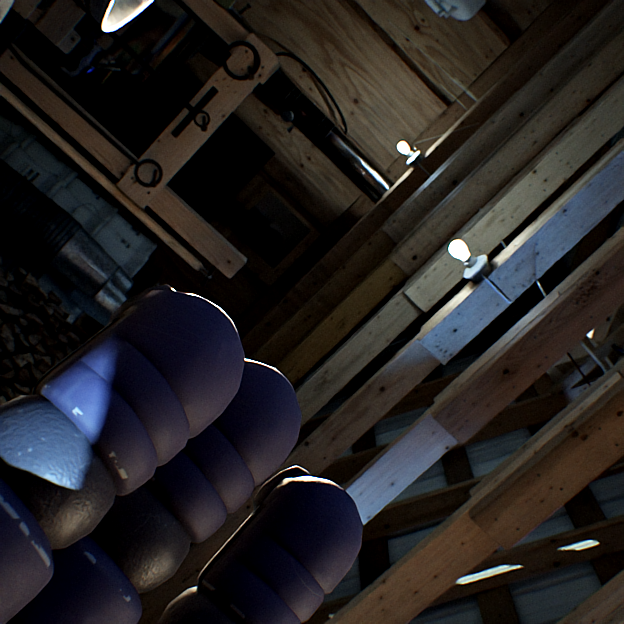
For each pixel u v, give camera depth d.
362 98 6.355
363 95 6.348
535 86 4.930
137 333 0.090
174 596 3.854
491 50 6.242
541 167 3.826
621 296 2.703
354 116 6.397
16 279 4.351
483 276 3.332
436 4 5.334
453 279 3.992
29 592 0.082
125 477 0.088
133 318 0.093
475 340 6.089
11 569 0.079
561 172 3.833
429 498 4.357
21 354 3.842
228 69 2.110
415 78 6.222
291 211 6.538
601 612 1.649
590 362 4.737
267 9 6.161
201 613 0.110
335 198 6.592
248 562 0.112
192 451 0.104
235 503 0.107
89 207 6.189
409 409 5.574
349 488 2.966
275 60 2.122
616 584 1.673
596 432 2.161
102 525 0.099
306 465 3.641
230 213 6.292
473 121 5.609
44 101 2.174
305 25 6.194
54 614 0.093
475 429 2.851
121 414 0.086
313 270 5.972
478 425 2.846
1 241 4.683
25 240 4.674
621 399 2.132
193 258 2.314
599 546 3.718
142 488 0.102
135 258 5.981
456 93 6.340
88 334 6.097
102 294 5.238
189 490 0.102
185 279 6.801
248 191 6.491
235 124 6.305
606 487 4.226
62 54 5.627
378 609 2.377
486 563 3.747
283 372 4.861
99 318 5.293
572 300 2.708
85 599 0.095
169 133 2.179
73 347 4.255
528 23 6.182
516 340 2.761
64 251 4.693
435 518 4.394
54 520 0.083
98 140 2.204
